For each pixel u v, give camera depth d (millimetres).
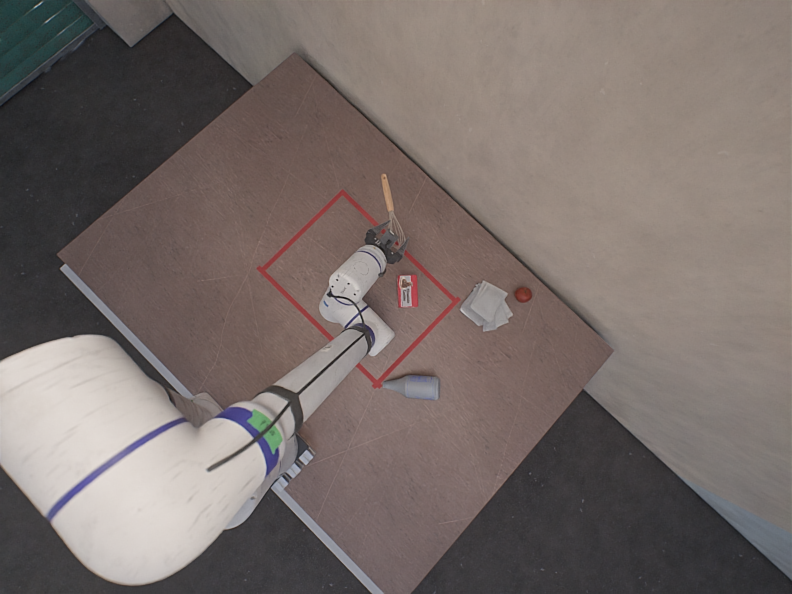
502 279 1132
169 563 255
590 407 1935
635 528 1864
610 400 1740
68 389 264
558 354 1109
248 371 1057
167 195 1115
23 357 261
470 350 1097
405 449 1049
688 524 1879
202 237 1103
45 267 1893
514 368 1096
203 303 1076
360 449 1043
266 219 1120
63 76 2038
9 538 1717
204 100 2061
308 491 1021
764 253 554
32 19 1838
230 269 1094
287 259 1106
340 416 1052
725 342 784
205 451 305
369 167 1160
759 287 609
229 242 1105
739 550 1874
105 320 1872
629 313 984
